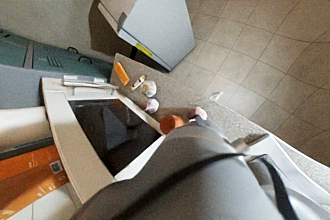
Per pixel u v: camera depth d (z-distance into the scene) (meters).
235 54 0.797
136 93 0.365
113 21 0.450
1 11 0.415
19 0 0.427
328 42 0.473
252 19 0.657
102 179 0.105
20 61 0.224
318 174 0.132
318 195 0.129
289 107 0.631
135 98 0.373
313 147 0.565
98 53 1.018
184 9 0.504
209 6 0.813
